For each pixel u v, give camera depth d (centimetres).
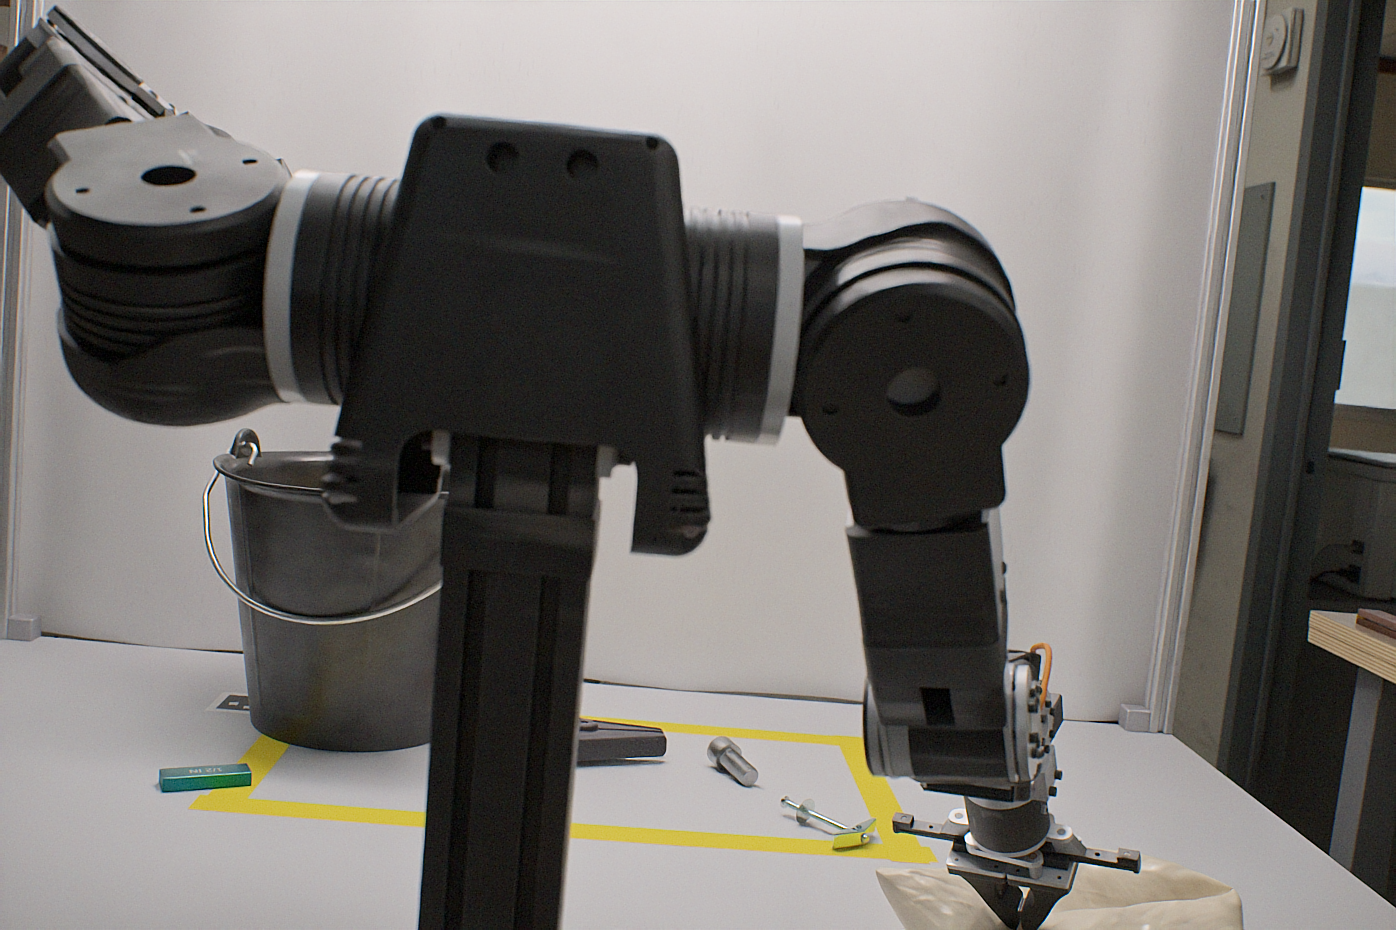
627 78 156.5
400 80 154.1
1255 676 277.8
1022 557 164.2
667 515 51.3
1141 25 157.3
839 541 163.5
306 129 155.1
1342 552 300.7
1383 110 520.3
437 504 125.7
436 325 50.3
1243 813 135.0
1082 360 161.7
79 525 158.6
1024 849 90.0
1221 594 292.7
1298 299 269.7
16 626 155.3
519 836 55.6
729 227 53.7
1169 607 160.6
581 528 54.1
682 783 129.3
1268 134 288.7
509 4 154.4
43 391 157.8
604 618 162.8
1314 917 109.8
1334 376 271.6
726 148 156.3
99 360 52.6
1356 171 267.3
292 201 52.0
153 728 130.0
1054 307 160.9
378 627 126.3
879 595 60.3
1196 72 158.1
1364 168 267.3
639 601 162.0
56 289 156.4
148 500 157.6
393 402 50.6
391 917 95.1
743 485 161.2
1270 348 279.6
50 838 102.2
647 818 119.3
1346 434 533.7
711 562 161.4
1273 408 273.4
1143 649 165.9
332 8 153.7
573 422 50.8
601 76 156.0
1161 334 161.3
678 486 51.2
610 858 109.6
